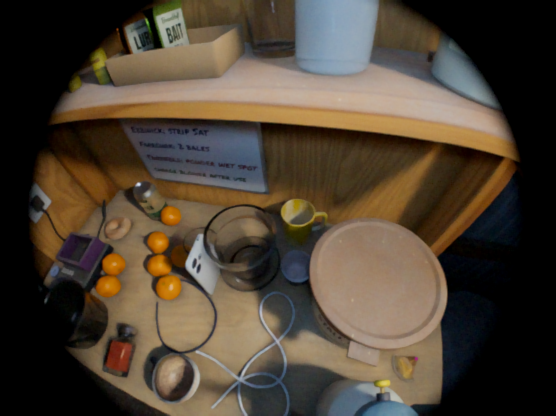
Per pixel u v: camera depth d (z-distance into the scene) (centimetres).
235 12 28.2
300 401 38.5
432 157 39.2
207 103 18.8
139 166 63.2
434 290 31.7
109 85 25.1
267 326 47.5
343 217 59.8
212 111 19.3
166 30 20.9
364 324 29.8
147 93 21.3
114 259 53.5
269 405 38.4
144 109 20.6
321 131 41.2
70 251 56.2
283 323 47.7
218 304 51.0
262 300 50.5
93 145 60.1
